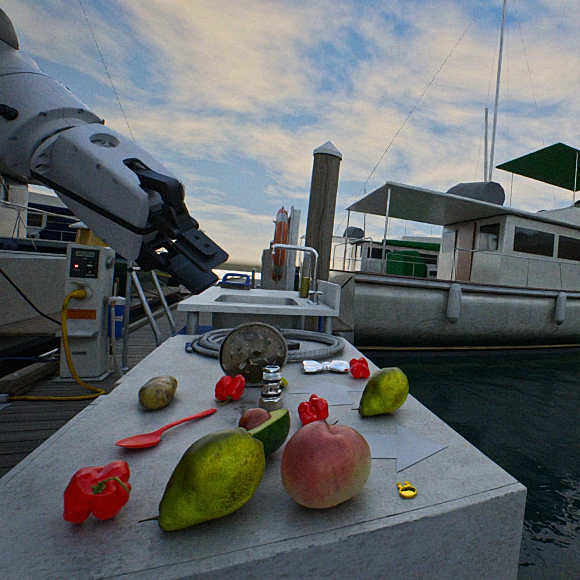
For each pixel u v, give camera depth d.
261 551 0.259
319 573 0.276
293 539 0.276
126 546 0.242
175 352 0.786
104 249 2.527
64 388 2.305
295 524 0.295
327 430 0.331
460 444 0.491
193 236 0.324
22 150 0.280
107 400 0.486
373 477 0.386
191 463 0.268
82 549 0.232
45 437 1.672
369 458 0.341
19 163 0.286
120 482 0.258
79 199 0.295
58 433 0.391
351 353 0.986
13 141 0.270
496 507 0.370
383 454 0.439
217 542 0.261
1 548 0.220
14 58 0.276
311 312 1.250
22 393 2.112
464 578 0.353
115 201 0.296
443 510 0.339
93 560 0.225
